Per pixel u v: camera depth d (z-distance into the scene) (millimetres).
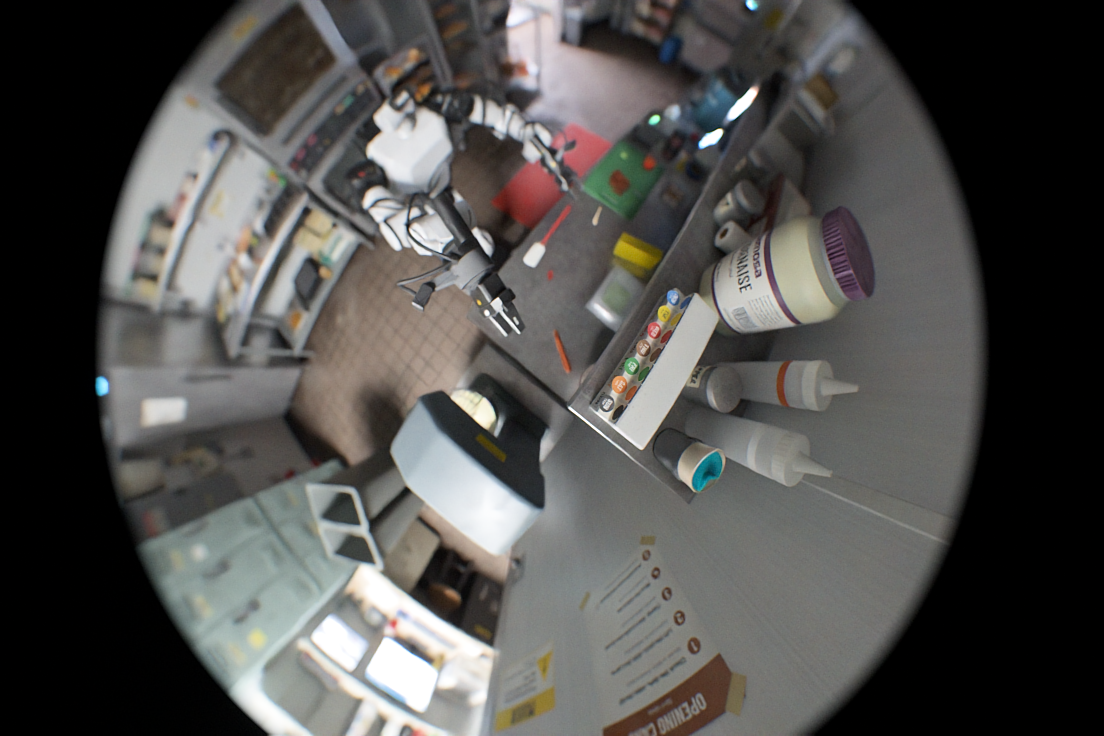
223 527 454
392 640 825
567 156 1858
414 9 610
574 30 1764
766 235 206
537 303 867
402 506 1229
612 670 173
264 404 1274
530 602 434
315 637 536
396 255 1817
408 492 1370
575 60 1977
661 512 350
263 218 902
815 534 114
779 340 312
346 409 1744
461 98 493
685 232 365
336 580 823
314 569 766
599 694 150
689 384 319
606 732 97
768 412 267
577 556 451
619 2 1616
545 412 1159
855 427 126
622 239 777
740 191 281
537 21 1169
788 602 94
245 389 1039
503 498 495
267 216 891
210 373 709
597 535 454
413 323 1785
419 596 1335
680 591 207
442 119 494
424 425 526
